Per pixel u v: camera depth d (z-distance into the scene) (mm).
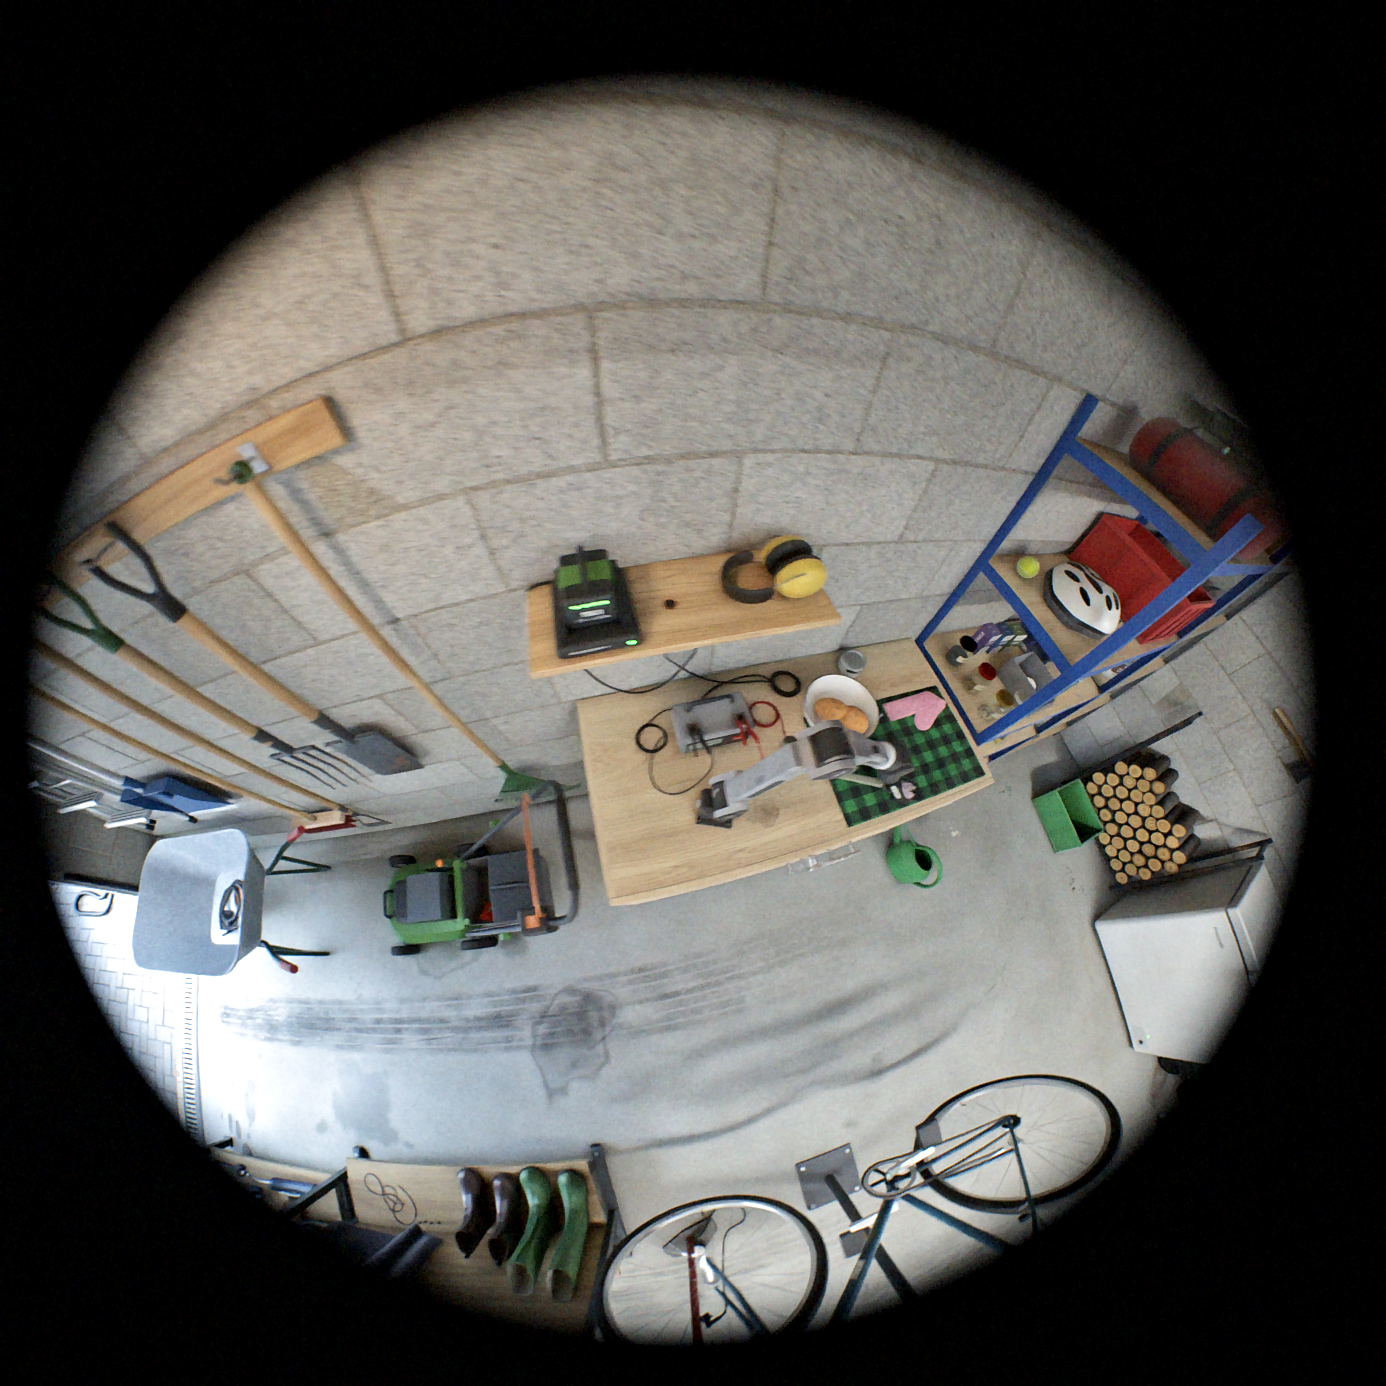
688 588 685
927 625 1180
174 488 282
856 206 243
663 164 202
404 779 1274
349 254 197
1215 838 1020
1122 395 447
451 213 201
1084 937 1383
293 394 291
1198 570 371
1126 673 1018
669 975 1454
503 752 1269
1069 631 757
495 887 1332
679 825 921
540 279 287
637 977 1448
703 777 935
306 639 619
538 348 357
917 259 294
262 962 1293
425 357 324
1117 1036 1070
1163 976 941
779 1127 1104
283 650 618
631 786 970
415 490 470
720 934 1543
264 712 746
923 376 453
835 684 1095
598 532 634
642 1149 1063
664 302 341
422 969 1403
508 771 1233
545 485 530
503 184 191
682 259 296
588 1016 1356
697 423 496
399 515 493
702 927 1559
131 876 957
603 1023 1344
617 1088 1201
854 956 1472
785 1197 930
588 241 262
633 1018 1358
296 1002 1227
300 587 522
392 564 560
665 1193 957
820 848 890
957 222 243
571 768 1531
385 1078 1121
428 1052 1213
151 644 453
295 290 201
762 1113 1141
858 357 426
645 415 470
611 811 936
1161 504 416
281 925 1409
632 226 256
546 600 670
